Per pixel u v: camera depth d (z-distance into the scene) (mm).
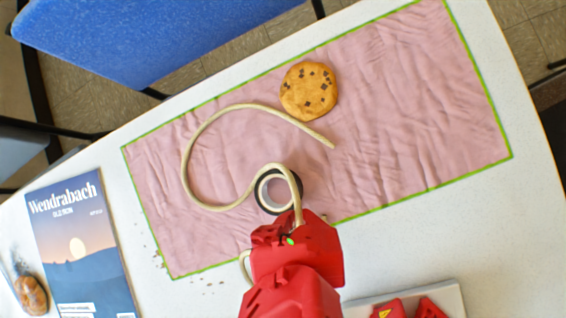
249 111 364
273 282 164
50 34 377
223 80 370
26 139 625
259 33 1114
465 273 318
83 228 432
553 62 856
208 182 382
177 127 388
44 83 1386
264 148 362
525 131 296
